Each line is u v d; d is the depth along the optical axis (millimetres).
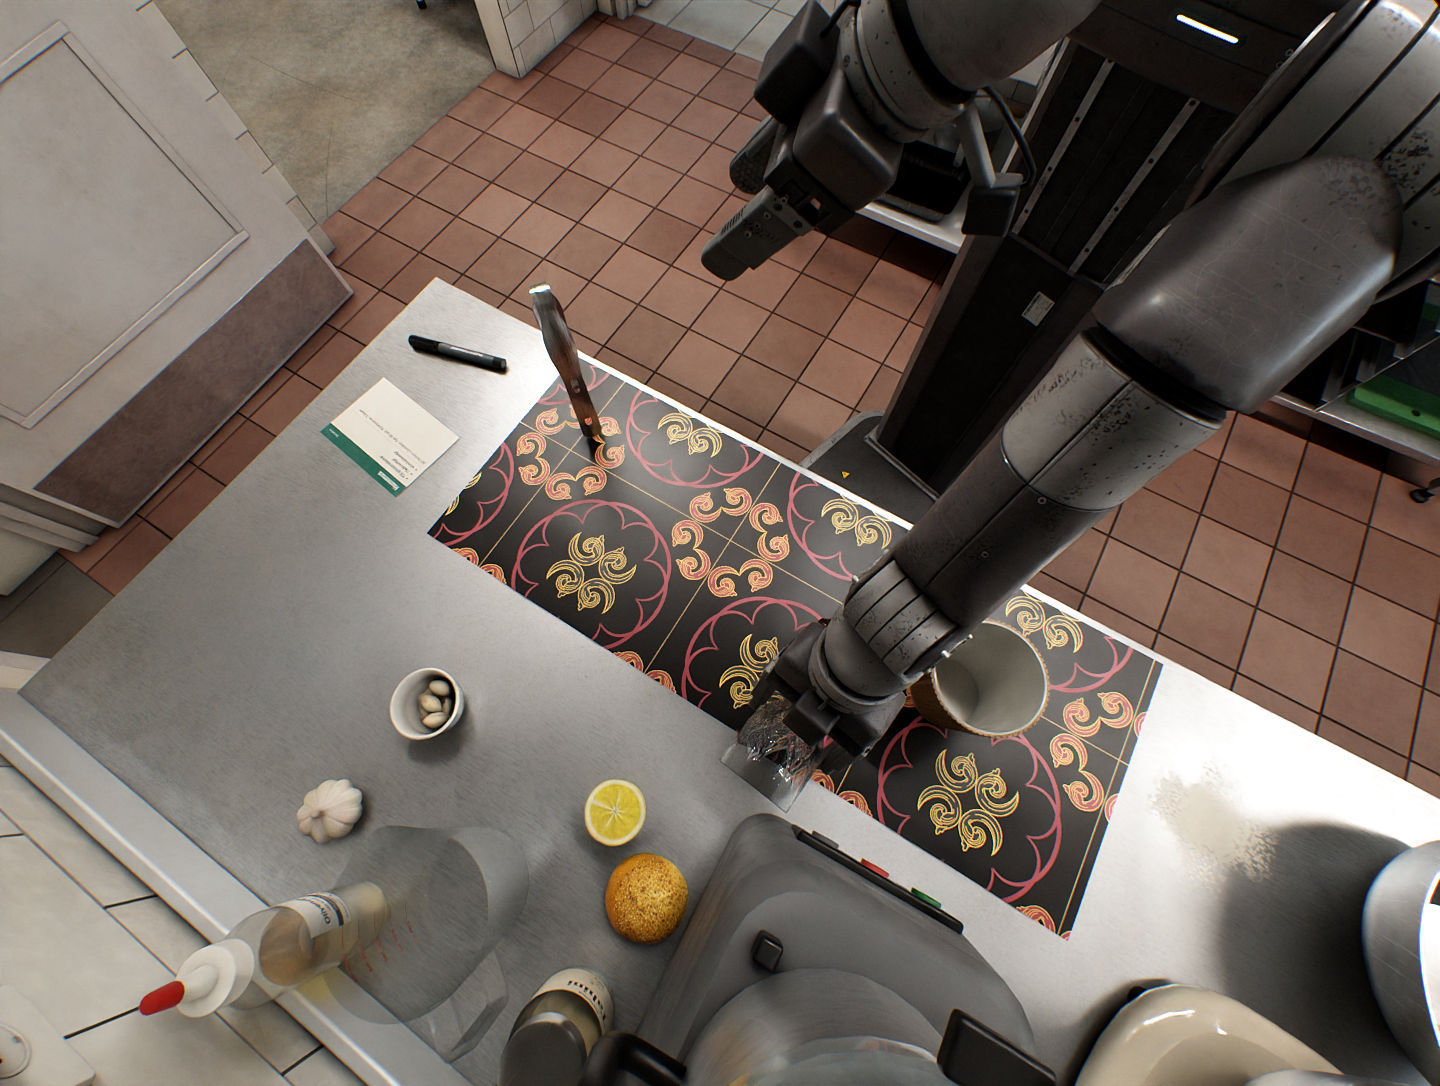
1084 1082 478
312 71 2395
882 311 1917
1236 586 1570
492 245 2052
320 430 734
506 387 753
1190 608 1551
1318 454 1707
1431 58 178
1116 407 237
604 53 2412
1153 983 518
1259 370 214
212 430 1769
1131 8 407
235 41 2469
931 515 323
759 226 328
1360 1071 493
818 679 423
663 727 602
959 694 604
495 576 661
